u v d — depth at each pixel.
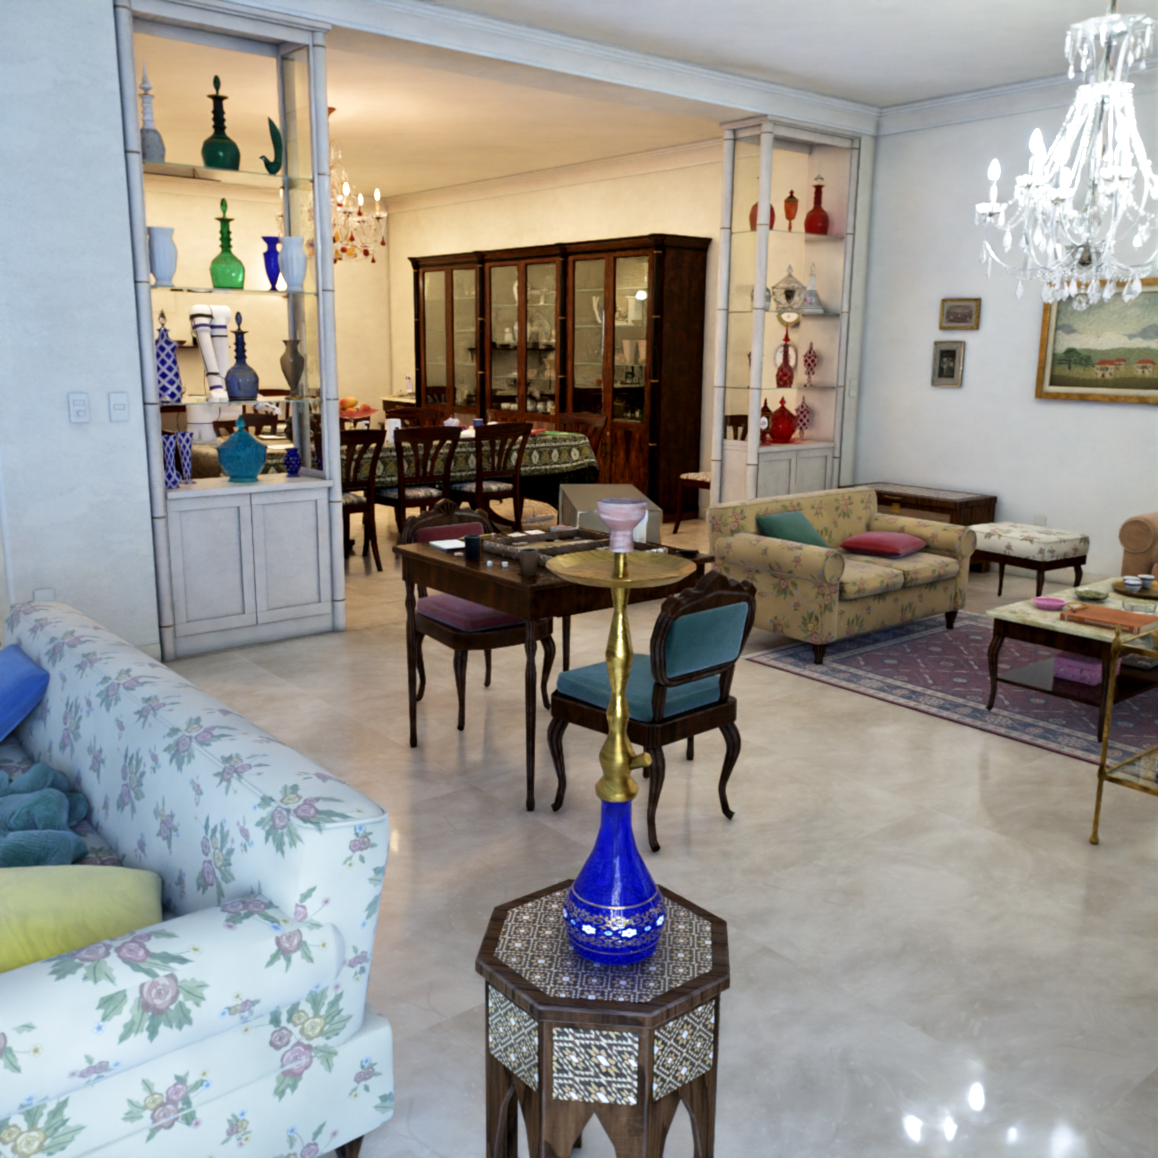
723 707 3.311
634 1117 1.613
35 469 4.567
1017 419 7.048
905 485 7.669
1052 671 4.507
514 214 10.790
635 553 1.716
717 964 1.689
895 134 7.473
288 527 5.351
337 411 5.387
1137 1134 2.094
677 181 9.067
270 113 7.872
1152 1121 2.129
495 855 3.180
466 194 11.327
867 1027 2.404
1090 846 3.289
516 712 4.406
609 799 1.660
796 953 2.690
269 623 5.372
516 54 5.665
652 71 6.215
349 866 1.770
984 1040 2.365
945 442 7.463
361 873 1.789
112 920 1.824
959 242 7.208
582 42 5.825
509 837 3.296
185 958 1.639
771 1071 2.254
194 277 11.346
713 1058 1.692
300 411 5.612
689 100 6.521
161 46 6.110
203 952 1.655
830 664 5.097
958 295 7.258
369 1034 1.867
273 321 11.951
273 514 5.290
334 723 4.256
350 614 5.944
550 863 3.135
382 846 1.812
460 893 2.960
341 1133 1.857
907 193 7.456
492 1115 1.742
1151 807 3.575
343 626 5.602
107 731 2.365
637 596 3.606
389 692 4.637
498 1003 1.684
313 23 4.979
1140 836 3.362
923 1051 2.325
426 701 4.527
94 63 4.458
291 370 5.573
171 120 8.186
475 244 11.352
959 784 3.739
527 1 5.203
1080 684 4.338
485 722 4.286
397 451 7.038
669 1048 1.618
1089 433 6.706
